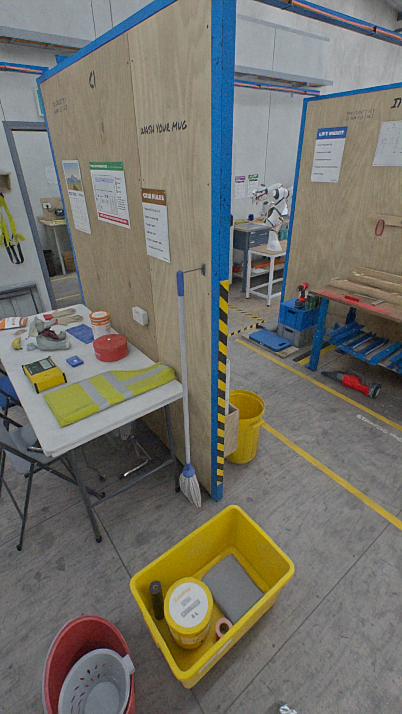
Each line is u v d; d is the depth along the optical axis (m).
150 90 1.236
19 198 3.354
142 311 1.887
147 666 1.344
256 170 4.991
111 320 2.416
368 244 2.969
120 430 2.173
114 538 1.800
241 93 4.344
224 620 1.407
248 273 4.582
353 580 1.601
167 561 1.461
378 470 2.153
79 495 2.035
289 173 5.415
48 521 1.892
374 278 2.874
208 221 1.215
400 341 3.021
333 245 3.238
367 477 2.108
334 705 1.239
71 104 1.797
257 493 2.023
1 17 2.774
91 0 3.075
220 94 0.986
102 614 1.501
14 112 3.066
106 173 1.724
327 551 1.720
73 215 2.326
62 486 2.093
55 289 5.283
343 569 1.644
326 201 3.150
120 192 1.670
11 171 3.228
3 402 2.102
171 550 1.463
